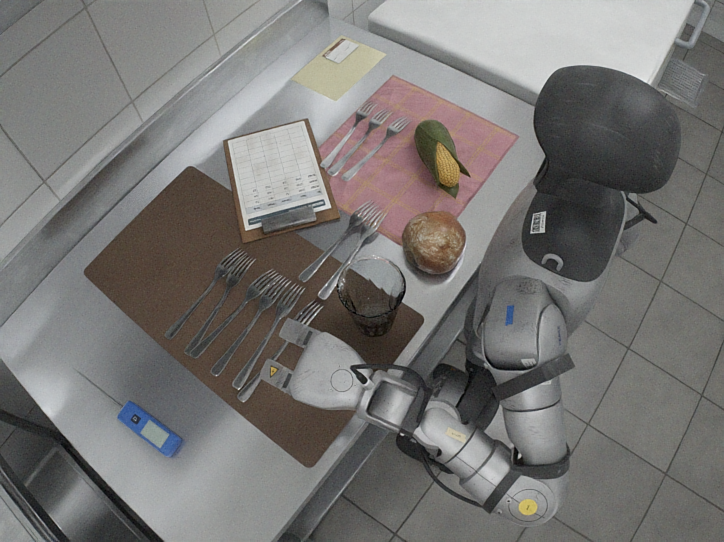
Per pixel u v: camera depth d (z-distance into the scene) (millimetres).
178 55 904
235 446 732
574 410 1571
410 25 1152
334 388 605
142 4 778
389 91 1032
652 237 1835
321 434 731
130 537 987
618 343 1660
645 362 1622
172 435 726
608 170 431
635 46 1096
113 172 902
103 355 808
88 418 760
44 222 829
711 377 1574
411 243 819
